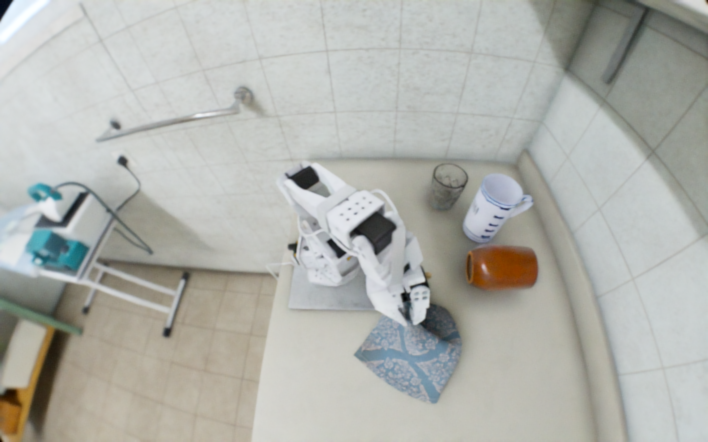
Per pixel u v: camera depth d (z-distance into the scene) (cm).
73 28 30.6
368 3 35.8
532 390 34.0
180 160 69.7
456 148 63.5
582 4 28.8
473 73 45.6
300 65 46.5
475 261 41.0
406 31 39.9
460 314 43.1
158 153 66.7
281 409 35.4
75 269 55.6
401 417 34.1
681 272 20.2
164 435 93.0
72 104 47.1
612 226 33.6
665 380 19.6
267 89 51.2
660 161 23.3
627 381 26.1
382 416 34.4
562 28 33.7
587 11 29.5
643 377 23.3
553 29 34.3
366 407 35.3
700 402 13.7
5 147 54.7
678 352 18.7
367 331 42.6
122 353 117.4
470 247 50.9
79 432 85.0
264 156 69.0
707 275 16.4
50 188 48.1
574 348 36.8
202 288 143.2
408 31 39.8
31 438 73.8
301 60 45.6
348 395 36.6
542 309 41.9
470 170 64.0
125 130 49.2
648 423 20.0
